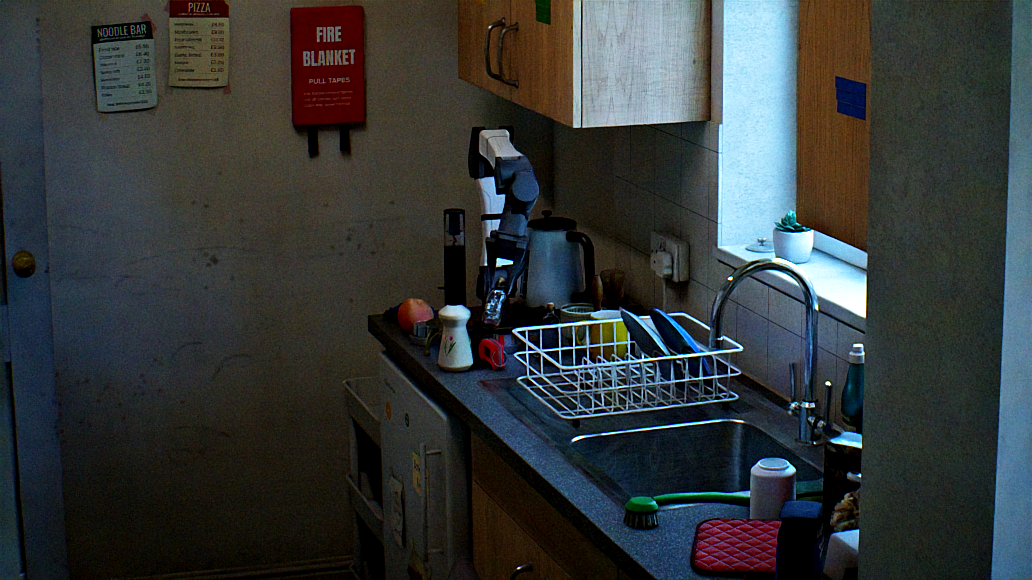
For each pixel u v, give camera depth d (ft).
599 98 13.809
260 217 16.312
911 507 7.402
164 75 15.912
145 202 15.939
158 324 16.060
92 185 15.763
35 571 15.275
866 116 9.870
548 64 14.182
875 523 7.668
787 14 14.067
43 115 15.566
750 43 13.980
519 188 13.664
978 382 6.943
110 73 15.715
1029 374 6.849
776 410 12.769
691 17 14.013
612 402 12.498
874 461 7.668
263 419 16.463
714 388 12.755
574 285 15.068
